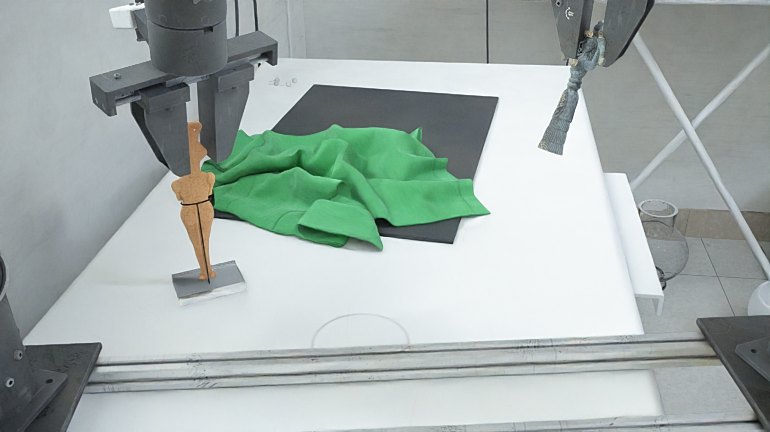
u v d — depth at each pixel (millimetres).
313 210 791
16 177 904
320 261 745
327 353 593
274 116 1076
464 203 830
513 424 523
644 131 2280
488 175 903
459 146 966
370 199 796
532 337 638
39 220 956
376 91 1144
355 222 775
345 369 586
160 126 586
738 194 2337
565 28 715
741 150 2269
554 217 814
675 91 2210
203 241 679
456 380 593
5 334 506
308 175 815
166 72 566
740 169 2298
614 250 756
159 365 582
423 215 805
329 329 652
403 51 2260
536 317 662
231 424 556
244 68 607
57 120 984
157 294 700
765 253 2328
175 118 592
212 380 586
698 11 2095
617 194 896
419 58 2263
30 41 917
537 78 1198
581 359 593
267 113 1086
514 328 649
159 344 637
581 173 904
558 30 720
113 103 546
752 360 562
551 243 768
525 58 2221
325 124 1035
